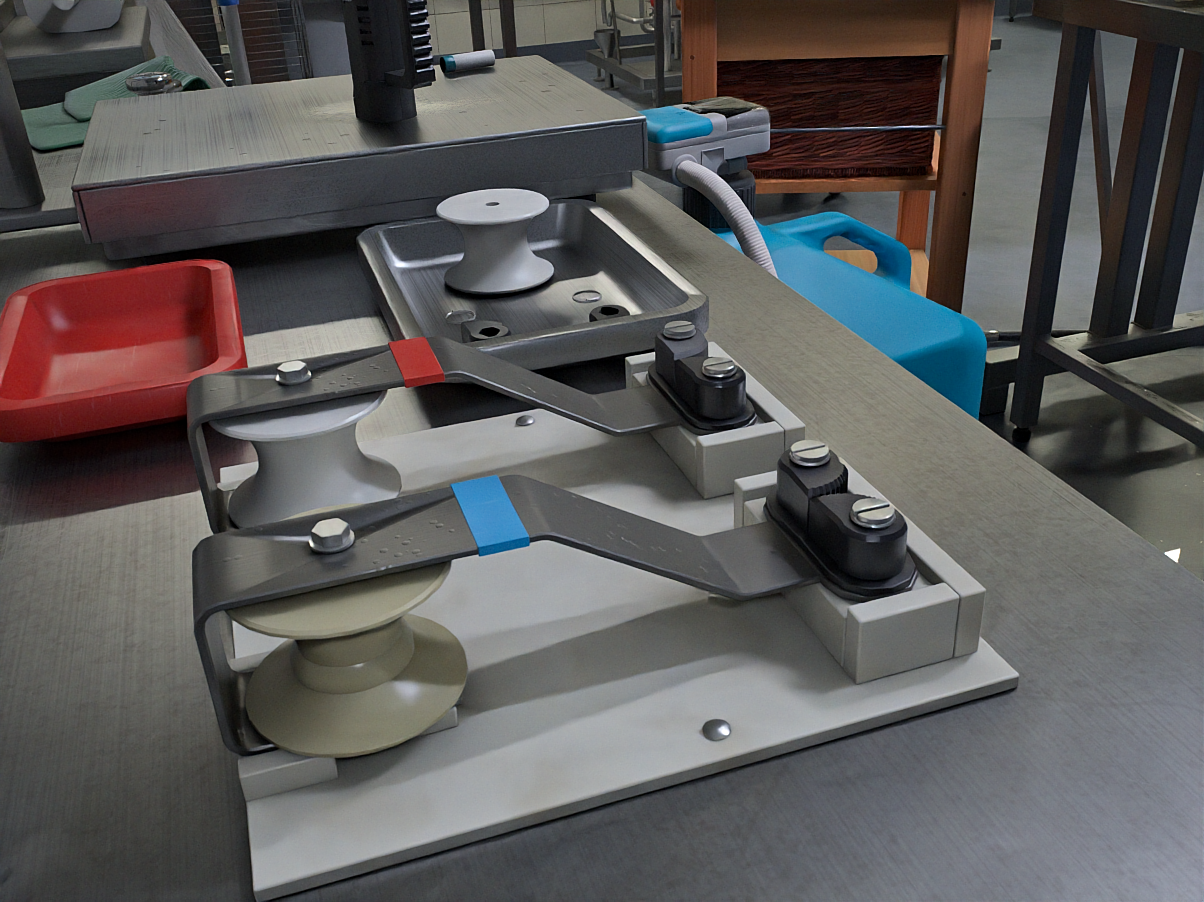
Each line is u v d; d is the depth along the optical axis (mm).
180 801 360
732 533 425
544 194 865
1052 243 2144
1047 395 2531
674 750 362
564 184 866
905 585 389
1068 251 3333
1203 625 414
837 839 335
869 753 365
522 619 425
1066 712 378
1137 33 1791
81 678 416
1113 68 5561
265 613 335
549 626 421
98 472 553
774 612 422
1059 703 382
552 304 715
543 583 445
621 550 371
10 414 548
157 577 471
